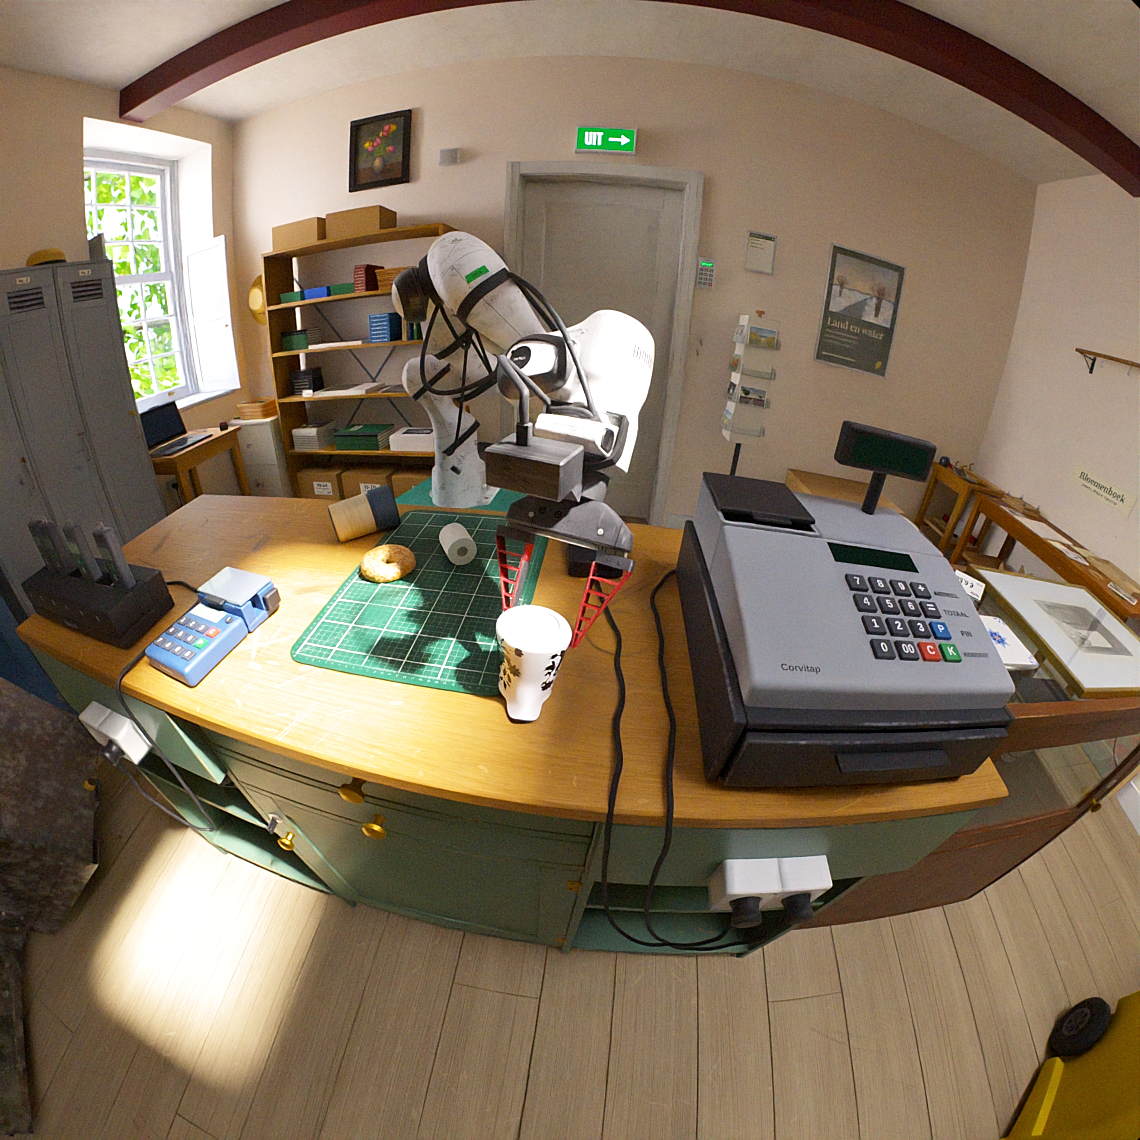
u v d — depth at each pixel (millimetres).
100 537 431
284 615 578
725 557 470
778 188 1722
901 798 362
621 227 2066
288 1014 651
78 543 451
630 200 1969
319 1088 517
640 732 454
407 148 1768
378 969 805
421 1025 701
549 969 856
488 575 688
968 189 1409
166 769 726
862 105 1322
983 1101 350
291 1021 638
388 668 507
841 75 1148
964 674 339
